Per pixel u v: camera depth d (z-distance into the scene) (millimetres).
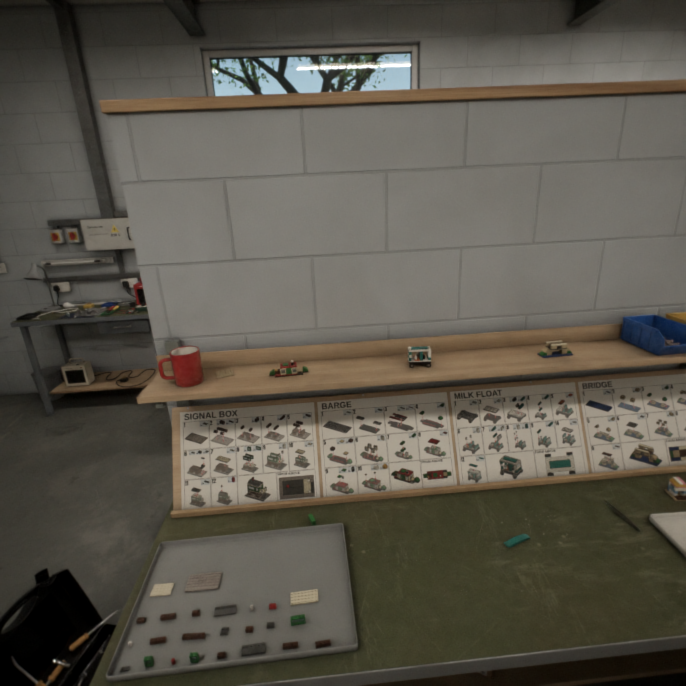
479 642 878
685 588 972
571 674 1380
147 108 1091
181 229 1203
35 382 3986
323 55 3579
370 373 1211
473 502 1268
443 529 1173
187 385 1175
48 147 3557
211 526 1225
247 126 1131
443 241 1270
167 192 1169
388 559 1086
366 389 1412
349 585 1000
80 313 3558
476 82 3640
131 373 4100
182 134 1125
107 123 3532
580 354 1272
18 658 1544
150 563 1110
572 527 1158
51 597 1703
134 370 4170
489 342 1352
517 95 1146
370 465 1330
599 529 1147
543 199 1252
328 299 1302
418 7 3431
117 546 2300
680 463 1375
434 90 1127
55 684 1592
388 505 1272
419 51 3557
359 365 1271
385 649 874
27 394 4230
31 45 3319
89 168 3632
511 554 1083
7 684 1493
